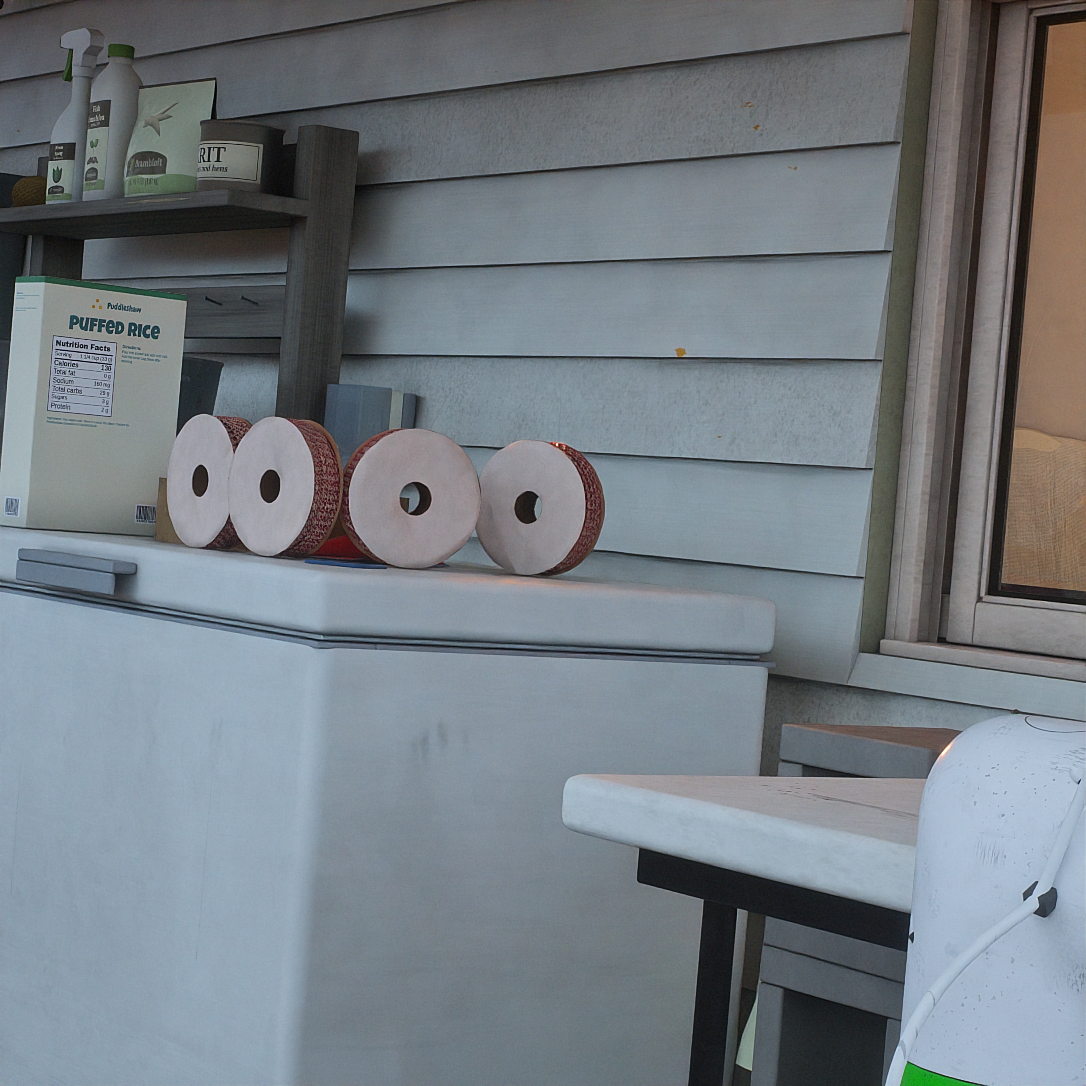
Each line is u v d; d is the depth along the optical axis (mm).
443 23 3698
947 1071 1238
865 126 3000
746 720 2823
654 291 3293
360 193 3846
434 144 3690
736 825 1845
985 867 1229
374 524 2792
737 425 3149
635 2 3355
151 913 2754
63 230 4229
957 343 3001
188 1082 2675
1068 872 1201
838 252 3032
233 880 2627
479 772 2638
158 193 3873
